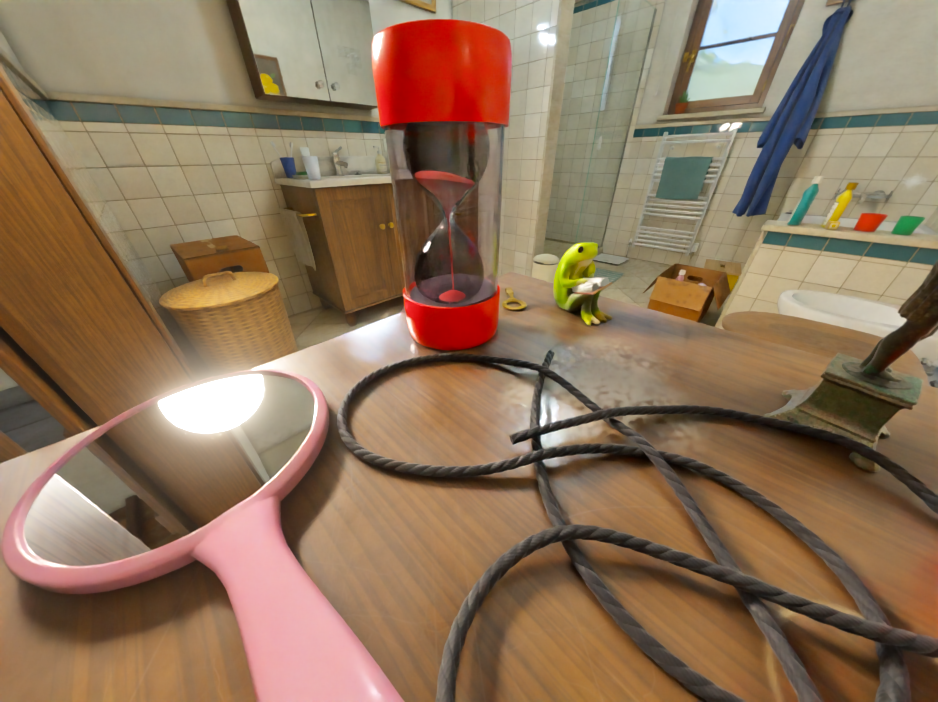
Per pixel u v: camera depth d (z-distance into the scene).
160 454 0.132
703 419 0.160
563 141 3.326
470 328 0.211
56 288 0.761
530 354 0.215
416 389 0.184
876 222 1.301
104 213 1.090
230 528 0.104
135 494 0.116
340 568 0.103
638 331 0.242
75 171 0.946
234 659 0.084
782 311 1.342
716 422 0.158
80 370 0.846
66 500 0.114
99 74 1.252
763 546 0.107
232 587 0.091
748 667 0.082
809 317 1.242
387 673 0.082
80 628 0.090
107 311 0.839
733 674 0.081
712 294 1.893
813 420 0.146
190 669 0.083
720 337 0.232
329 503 0.123
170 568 0.099
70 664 0.084
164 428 0.145
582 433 0.153
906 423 0.155
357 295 1.914
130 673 0.082
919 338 0.118
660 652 0.081
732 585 0.092
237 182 1.686
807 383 0.184
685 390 0.180
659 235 3.042
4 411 1.353
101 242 0.790
